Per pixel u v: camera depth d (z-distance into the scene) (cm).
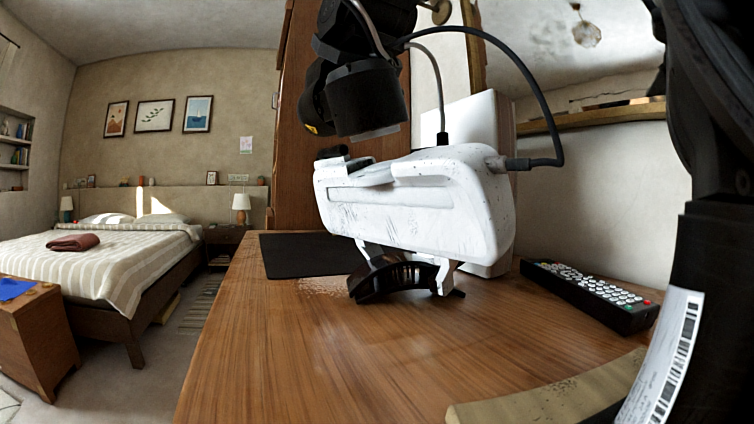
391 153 78.4
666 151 16.7
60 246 85.4
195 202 271.6
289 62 65.4
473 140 31.1
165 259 141.4
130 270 94.7
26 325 35.2
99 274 78.8
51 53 114.2
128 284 87.8
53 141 174.0
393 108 17.9
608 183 26.6
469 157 14.3
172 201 261.2
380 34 17.2
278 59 96.9
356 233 25.4
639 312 11.1
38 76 106.3
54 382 41.0
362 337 16.8
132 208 242.1
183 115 264.7
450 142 35.0
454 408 8.5
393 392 11.2
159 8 157.9
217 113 280.1
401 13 17.5
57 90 155.3
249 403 9.5
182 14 181.6
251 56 284.8
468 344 15.4
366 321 19.3
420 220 18.6
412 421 9.1
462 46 54.2
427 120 39.3
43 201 166.1
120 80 221.8
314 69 23.1
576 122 28.7
